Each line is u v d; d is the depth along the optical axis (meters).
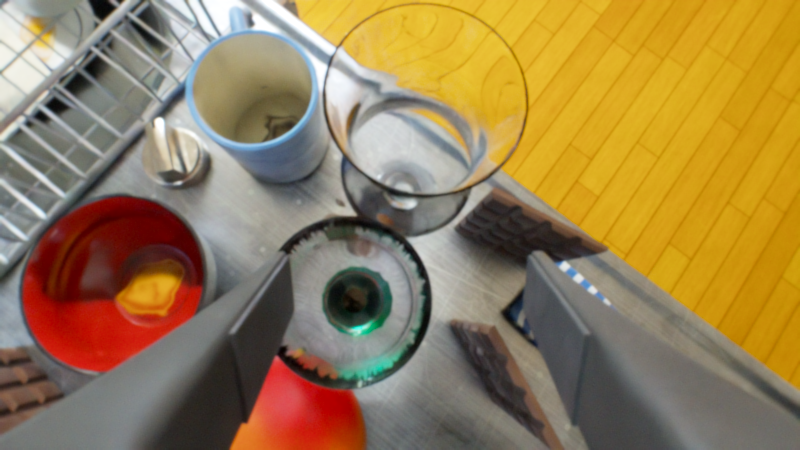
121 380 0.073
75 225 0.292
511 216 0.262
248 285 0.108
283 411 0.247
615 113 1.313
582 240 0.242
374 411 0.333
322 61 0.381
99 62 0.559
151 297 0.320
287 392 0.254
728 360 0.352
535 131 1.289
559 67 1.330
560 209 1.251
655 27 1.372
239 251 0.349
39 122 0.271
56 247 0.289
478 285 0.354
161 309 0.324
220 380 0.085
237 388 0.093
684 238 1.256
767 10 1.404
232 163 0.361
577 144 1.289
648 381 0.072
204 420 0.078
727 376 0.352
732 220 1.273
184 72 0.364
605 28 1.361
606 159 1.286
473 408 0.338
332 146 0.368
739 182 1.295
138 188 0.353
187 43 0.377
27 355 0.323
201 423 0.077
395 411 0.334
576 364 0.092
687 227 1.262
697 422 0.063
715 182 1.291
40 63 0.526
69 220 0.285
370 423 0.332
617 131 1.303
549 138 1.287
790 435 0.060
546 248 0.290
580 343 0.090
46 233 0.278
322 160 0.366
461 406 0.337
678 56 1.358
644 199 1.270
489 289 0.354
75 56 0.262
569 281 0.109
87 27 0.548
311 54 0.382
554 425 0.339
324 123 0.326
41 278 0.284
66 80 0.356
